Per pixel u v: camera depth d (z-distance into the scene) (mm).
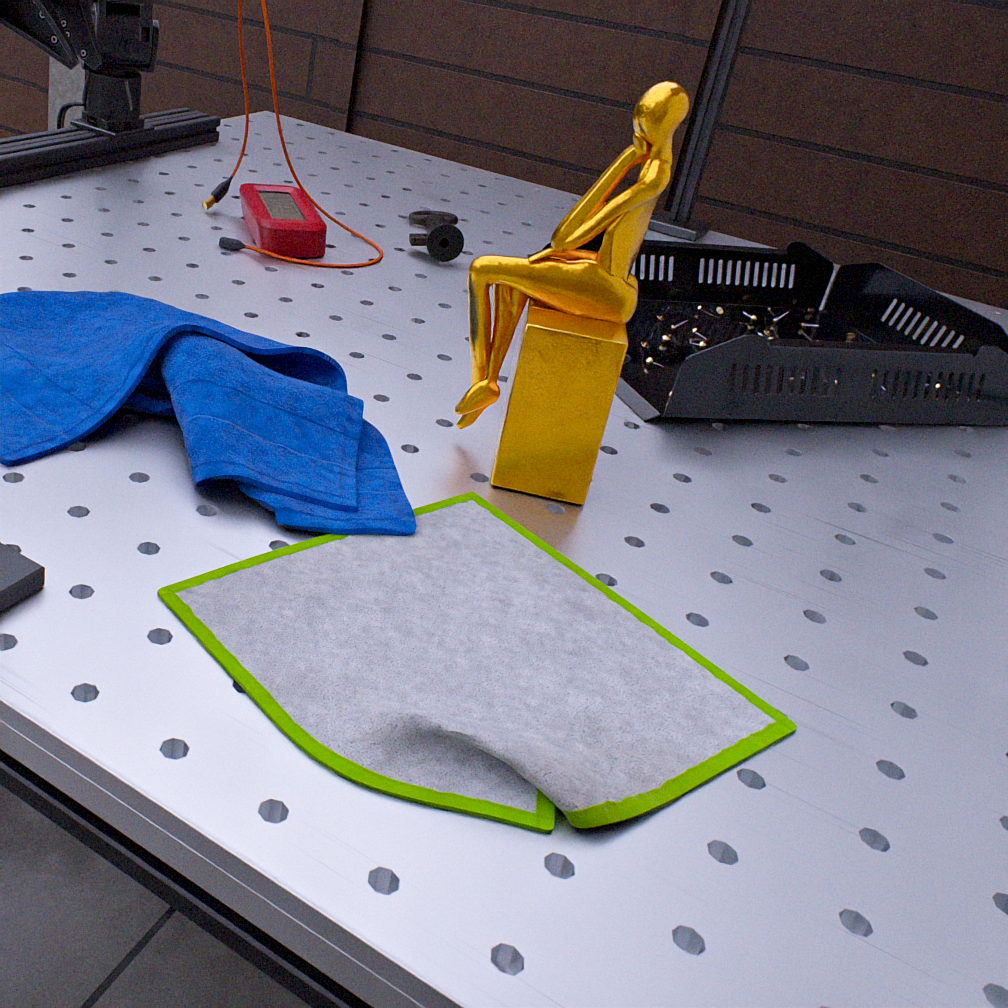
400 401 806
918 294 995
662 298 1059
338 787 466
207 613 555
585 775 475
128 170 1259
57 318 829
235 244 1053
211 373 702
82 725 480
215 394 691
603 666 557
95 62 958
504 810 463
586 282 672
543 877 438
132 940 1381
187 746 477
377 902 418
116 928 1393
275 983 1353
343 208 1229
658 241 1025
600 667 556
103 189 1189
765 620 614
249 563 598
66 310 838
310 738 486
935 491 782
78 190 1168
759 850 464
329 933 412
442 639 560
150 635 543
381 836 446
